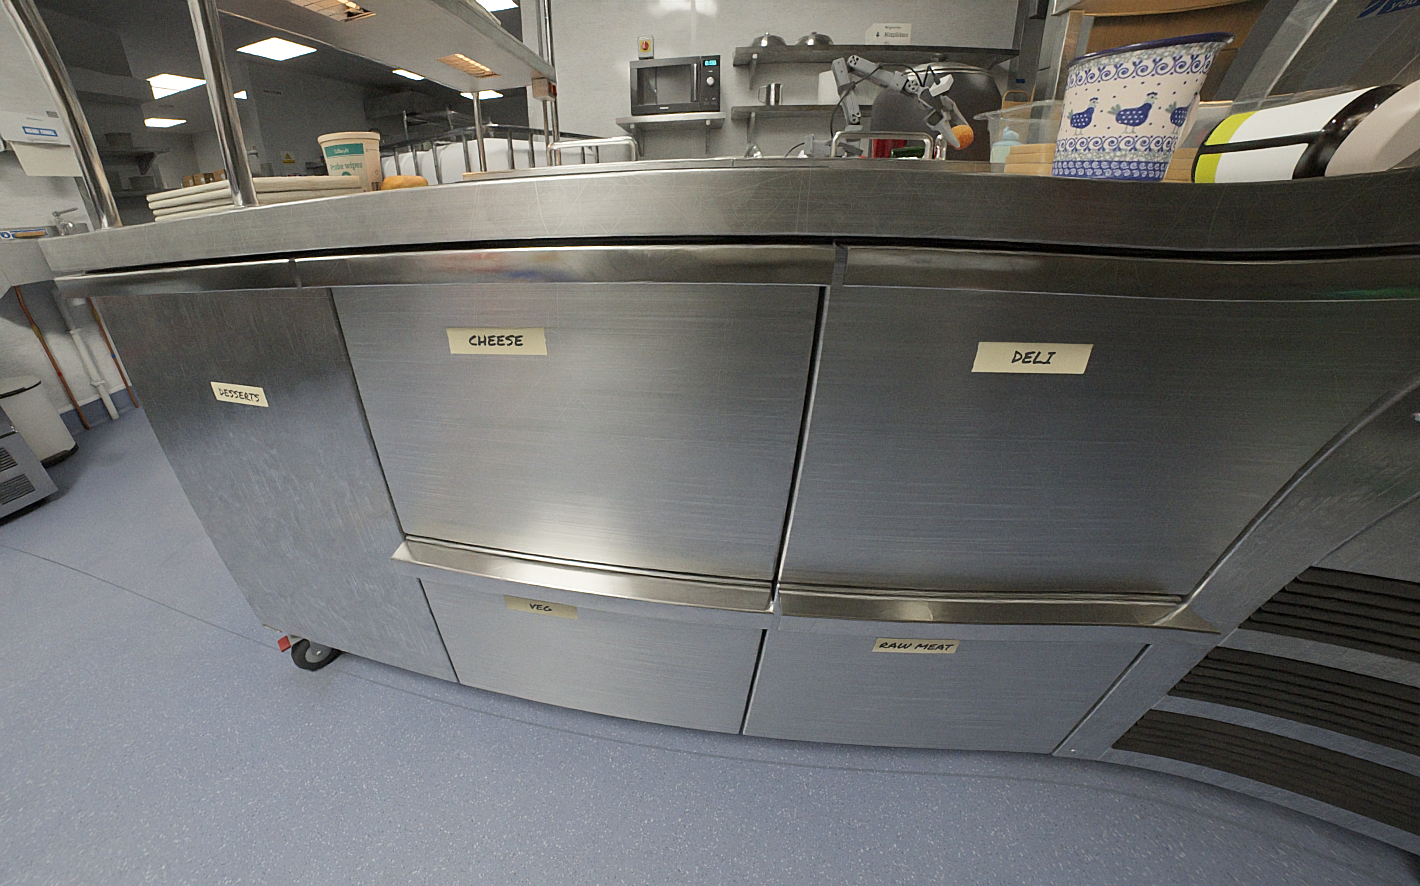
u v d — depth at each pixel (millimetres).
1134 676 410
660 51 2649
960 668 450
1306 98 2236
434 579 500
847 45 2218
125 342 513
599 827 572
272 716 708
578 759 667
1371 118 273
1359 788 406
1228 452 299
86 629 841
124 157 3056
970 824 524
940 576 403
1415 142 281
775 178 274
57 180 1630
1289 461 292
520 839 557
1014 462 343
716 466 401
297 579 640
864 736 531
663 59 2293
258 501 577
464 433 444
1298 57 435
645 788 621
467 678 648
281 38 3644
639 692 571
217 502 607
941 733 504
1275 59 446
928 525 383
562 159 2210
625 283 317
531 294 370
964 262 265
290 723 699
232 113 396
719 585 454
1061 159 301
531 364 397
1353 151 278
